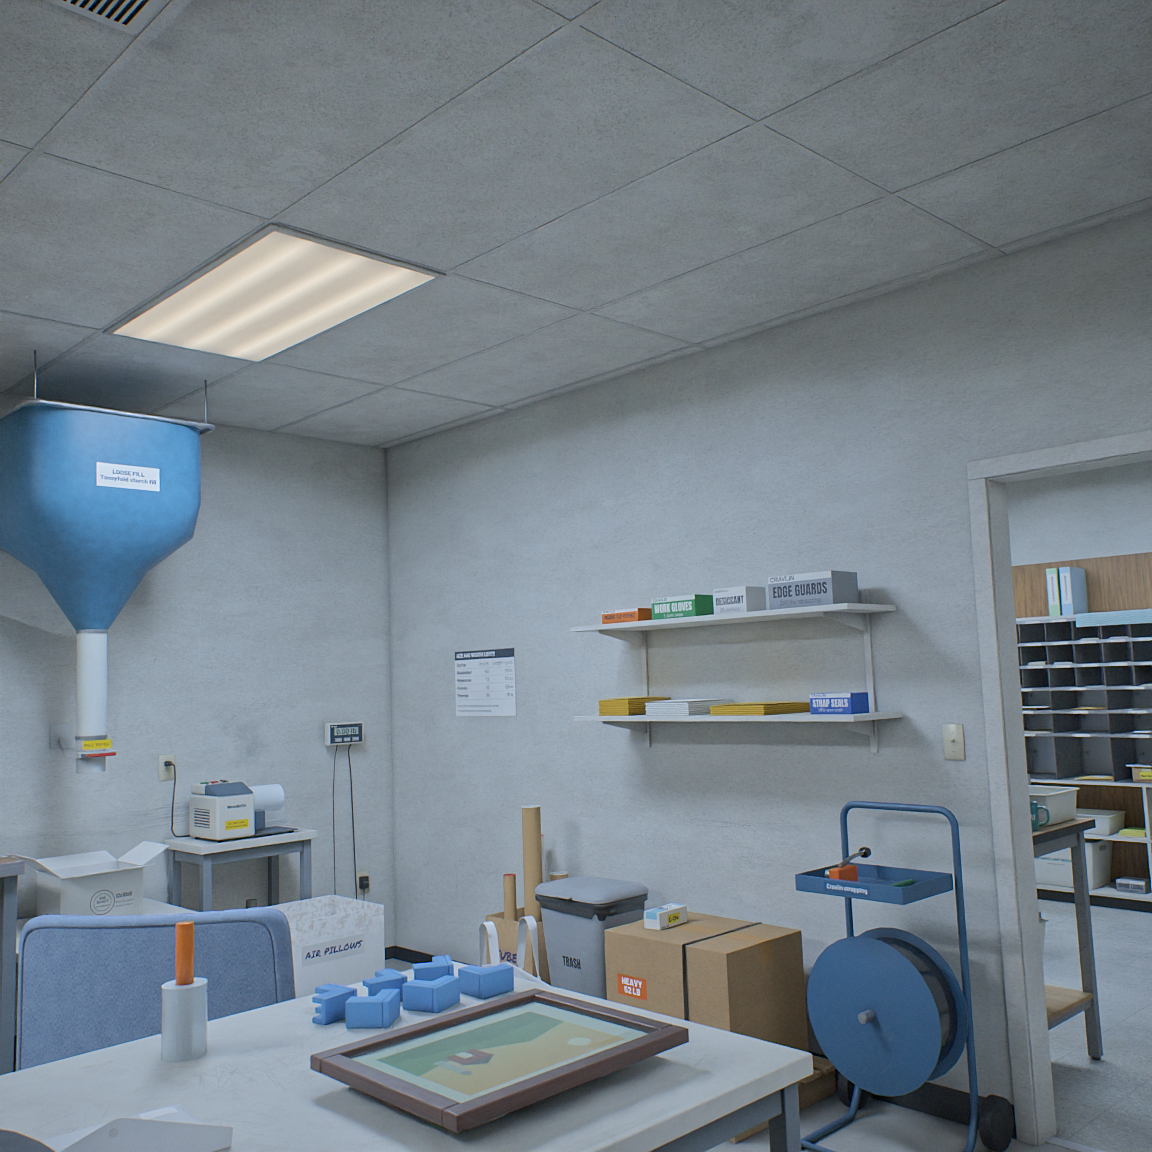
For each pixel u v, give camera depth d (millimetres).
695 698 4401
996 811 3488
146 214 3028
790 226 3255
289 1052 2045
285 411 5180
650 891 4534
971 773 3564
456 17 2188
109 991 2730
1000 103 2602
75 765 4779
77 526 4211
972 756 3563
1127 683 6846
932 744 3664
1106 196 3142
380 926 4809
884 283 3758
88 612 4445
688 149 2760
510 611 5241
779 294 3830
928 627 3690
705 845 4336
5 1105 1847
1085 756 7063
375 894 5747
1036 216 3259
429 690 5678
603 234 3261
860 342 3922
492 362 4508
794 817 4043
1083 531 7003
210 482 5323
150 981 2723
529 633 5136
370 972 4755
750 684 4209
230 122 2558
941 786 3636
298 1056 2021
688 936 3830
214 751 5213
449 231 3201
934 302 3723
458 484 5570
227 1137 1630
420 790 5699
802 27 2265
